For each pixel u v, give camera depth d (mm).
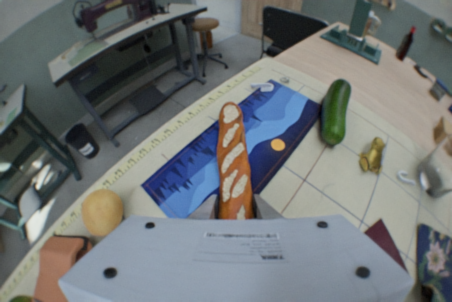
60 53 985
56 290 113
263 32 1172
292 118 299
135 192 237
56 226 203
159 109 1602
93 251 67
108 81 1315
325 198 224
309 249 73
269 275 59
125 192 237
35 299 96
